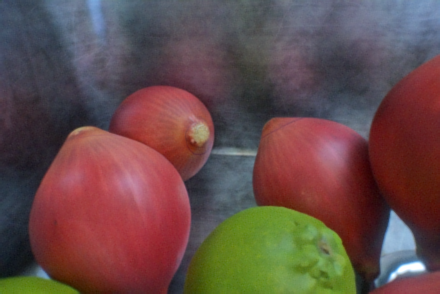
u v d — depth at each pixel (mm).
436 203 88
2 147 138
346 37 185
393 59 190
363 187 121
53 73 172
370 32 183
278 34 188
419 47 185
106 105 210
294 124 148
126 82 211
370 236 124
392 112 101
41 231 106
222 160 227
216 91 212
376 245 129
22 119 150
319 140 131
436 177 86
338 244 91
